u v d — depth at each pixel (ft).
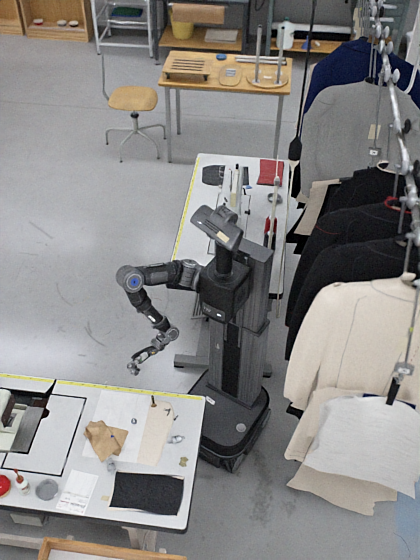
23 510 6.805
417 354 5.767
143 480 6.968
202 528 9.132
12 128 17.597
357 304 5.558
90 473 7.075
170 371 11.262
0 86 19.497
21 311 12.349
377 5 9.249
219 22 19.055
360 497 8.510
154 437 7.420
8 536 7.851
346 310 5.670
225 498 9.476
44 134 17.362
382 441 6.489
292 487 8.936
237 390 9.645
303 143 8.975
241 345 8.808
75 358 11.475
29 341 11.773
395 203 6.169
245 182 11.343
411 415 6.025
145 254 13.630
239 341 8.757
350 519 9.241
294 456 7.856
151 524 6.641
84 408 7.723
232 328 8.681
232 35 20.521
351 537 9.043
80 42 22.015
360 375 6.227
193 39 20.571
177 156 16.554
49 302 12.536
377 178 6.596
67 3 21.825
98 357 11.494
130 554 7.079
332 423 6.541
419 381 5.980
